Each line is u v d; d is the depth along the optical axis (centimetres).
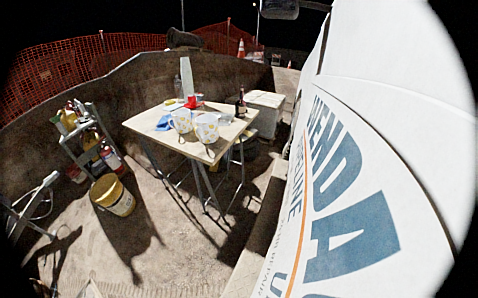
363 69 9.8
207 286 52.0
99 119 70.7
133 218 81.6
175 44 135.0
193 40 158.1
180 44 145.4
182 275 55.5
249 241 48.7
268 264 26.2
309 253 12.5
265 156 157.5
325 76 27.1
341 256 6.9
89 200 81.2
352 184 10.2
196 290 48.8
